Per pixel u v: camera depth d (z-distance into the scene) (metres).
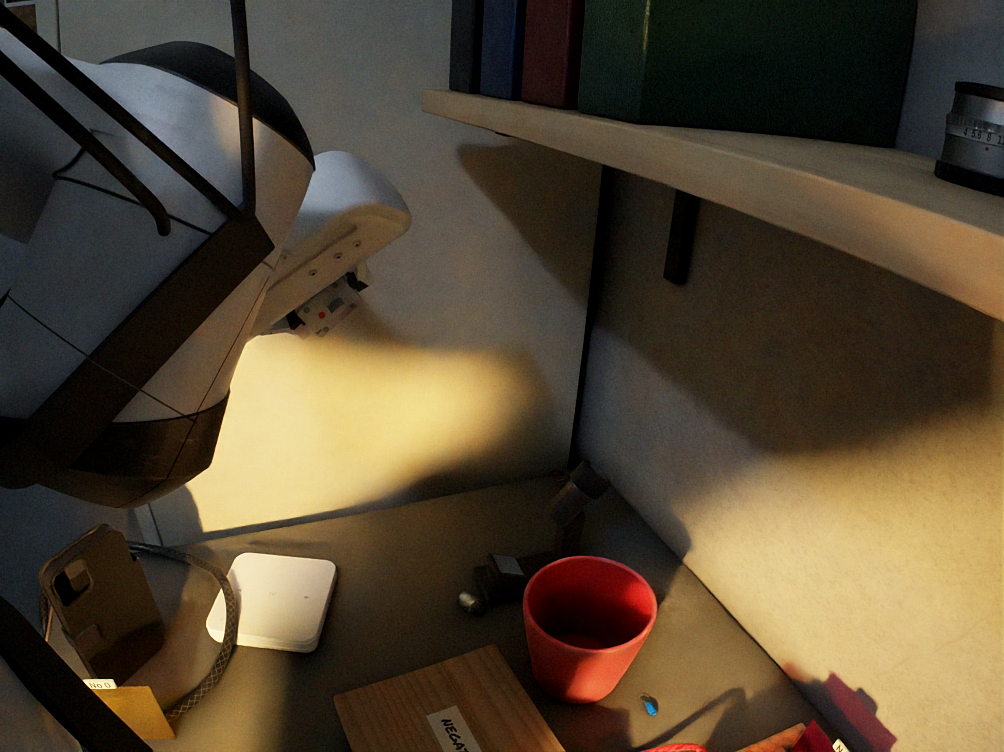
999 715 0.321
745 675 0.520
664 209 0.614
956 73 0.313
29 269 0.188
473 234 0.646
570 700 0.490
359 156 0.565
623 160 0.266
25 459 0.171
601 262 0.739
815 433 0.473
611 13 0.274
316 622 0.537
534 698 0.500
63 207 0.188
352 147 0.559
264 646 0.523
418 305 0.658
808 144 0.283
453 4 0.455
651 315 0.663
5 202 0.215
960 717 0.351
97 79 0.192
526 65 0.360
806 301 0.465
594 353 0.785
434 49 0.545
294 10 0.484
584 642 0.549
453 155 0.600
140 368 0.192
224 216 0.205
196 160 0.194
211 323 0.213
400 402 0.702
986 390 0.332
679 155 0.231
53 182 0.216
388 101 0.552
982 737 0.332
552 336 0.743
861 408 0.428
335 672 0.511
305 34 0.497
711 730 0.469
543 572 0.515
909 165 0.259
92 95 0.150
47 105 0.135
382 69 0.536
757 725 0.471
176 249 0.196
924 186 0.190
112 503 0.206
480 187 0.626
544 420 0.796
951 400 0.357
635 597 0.511
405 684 0.459
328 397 0.664
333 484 0.716
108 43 0.435
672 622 0.580
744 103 0.293
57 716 0.118
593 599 0.542
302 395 0.651
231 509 0.677
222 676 0.493
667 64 0.267
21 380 0.171
